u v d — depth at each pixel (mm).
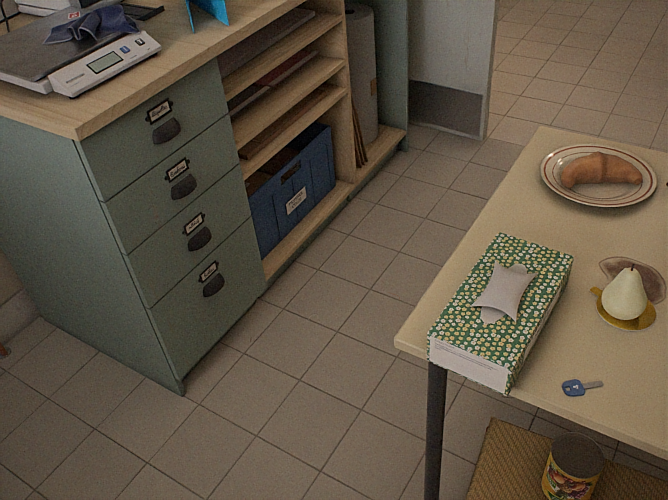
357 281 1994
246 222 1676
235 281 1718
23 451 1616
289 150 2188
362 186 2368
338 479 1486
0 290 1856
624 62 2981
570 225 999
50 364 1835
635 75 2877
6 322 1891
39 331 1942
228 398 1691
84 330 1813
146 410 1683
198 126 1398
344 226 2210
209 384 1732
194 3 1533
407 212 2241
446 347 776
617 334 825
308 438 1577
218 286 1621
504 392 764
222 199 1555
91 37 1287
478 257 960
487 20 2209
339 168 2207
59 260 1568
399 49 2251
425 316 878
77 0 1468
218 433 1610
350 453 1536
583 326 840
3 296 1871
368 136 2390
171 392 1722
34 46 1277
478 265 864
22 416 1701
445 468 1484
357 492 1458
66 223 1398
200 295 1600
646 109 2640
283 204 1953
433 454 1067
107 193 1231
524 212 1033
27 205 1459
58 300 1773
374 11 2210
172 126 1309
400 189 2350
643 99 2704
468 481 1455
